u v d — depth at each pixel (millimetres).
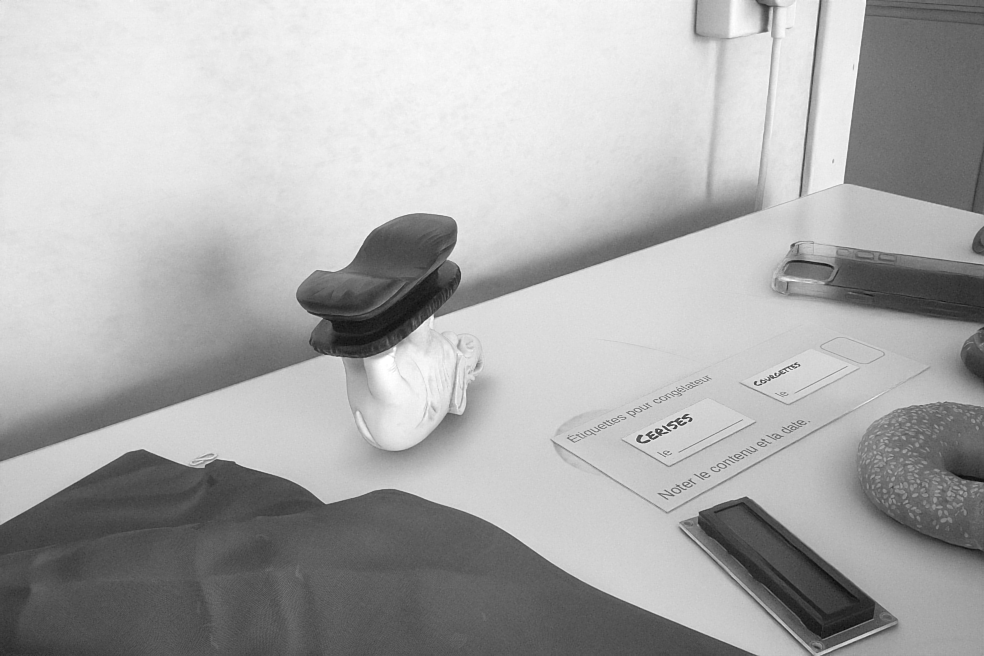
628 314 569
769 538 358
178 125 525
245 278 580
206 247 558
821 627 314
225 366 591
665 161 780
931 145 2034
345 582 325
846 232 688
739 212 863
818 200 760
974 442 391
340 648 316
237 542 328
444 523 348
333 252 613
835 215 724
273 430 459
